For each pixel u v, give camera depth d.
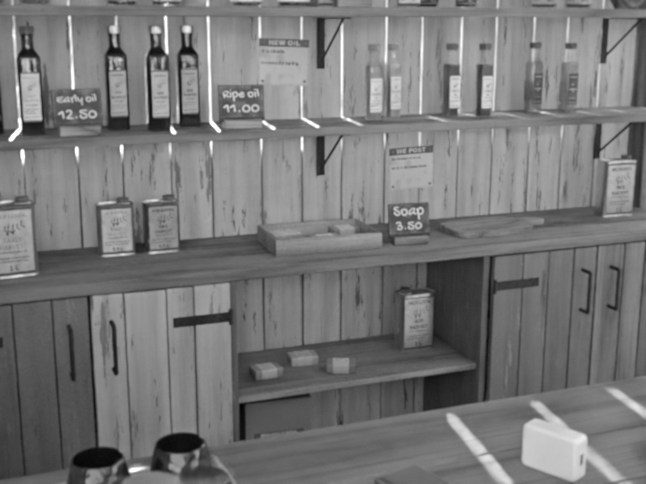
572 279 2.761
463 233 2.693
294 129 2.482
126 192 2.602
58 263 2.417
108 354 2.297
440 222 2.911
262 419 2.633
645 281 2.856
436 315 2.956
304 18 2.680
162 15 2.297
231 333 2.425
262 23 2.639
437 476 1.018
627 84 3.127
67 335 2.251
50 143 2.266
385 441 1.126
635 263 2.828
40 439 2.281
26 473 2.287
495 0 2.886
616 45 2.994
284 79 2.694
